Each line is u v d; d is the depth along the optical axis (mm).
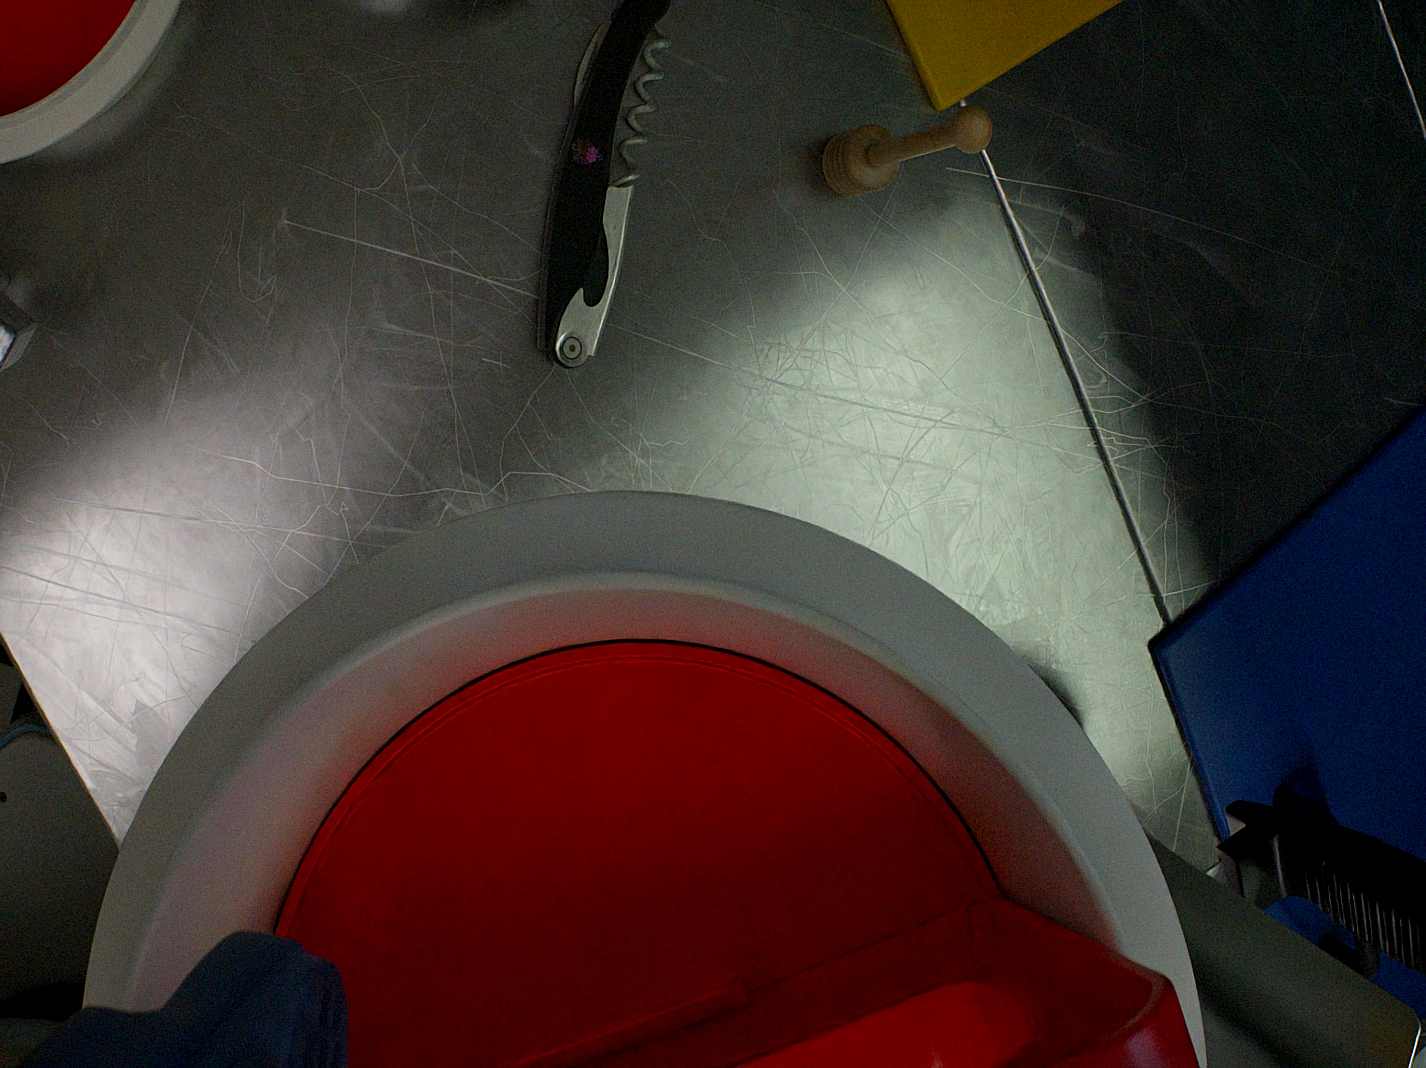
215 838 142
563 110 442
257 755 138
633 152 450
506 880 182
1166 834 543
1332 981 307
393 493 442
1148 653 529
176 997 99
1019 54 476
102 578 418
